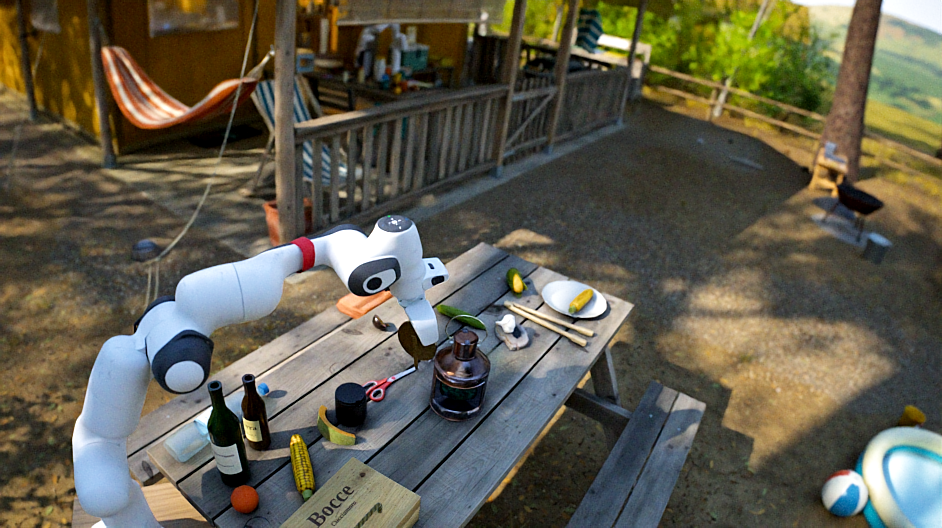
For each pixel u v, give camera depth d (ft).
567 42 18.126
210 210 12.919
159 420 5.343
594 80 22.124
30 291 8.972
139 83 12.351
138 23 14.193
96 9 12.377
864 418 8.959
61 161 14.681
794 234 16.982
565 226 14.666
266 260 3.147
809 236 17.070
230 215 12.809
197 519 3.887
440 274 3.803
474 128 15.424
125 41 14.080
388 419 4.667
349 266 3.394
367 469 3.814
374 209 12.719
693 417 6.560
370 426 4.564
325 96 14.611
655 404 6.712
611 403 6.838
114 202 12.684
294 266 3.470
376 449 4.351
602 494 5.379
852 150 25.012
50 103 18.132
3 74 21.687
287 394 4.737
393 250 3.449
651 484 5.549
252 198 13.809
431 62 25.569
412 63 24.049
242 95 10.560
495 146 16.866
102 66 13.274
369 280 3.404
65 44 15.516
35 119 18.229
